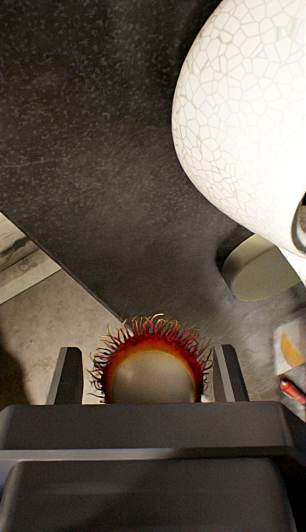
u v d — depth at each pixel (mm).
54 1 212
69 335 1685
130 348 263
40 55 227
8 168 264
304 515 205
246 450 193
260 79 201
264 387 626
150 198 318
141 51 243
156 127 279
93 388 1599
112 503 177
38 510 175
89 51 234
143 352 261
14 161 263
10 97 236
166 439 197
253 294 423
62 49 228
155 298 400
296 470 196
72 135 264
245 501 177
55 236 312
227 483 183
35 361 1687
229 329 482
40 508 175
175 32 242
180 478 185
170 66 255
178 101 230
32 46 222
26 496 179
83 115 257
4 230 1713
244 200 229
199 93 218
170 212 334
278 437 197
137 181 304
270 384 626
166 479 185
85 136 267
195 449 193
